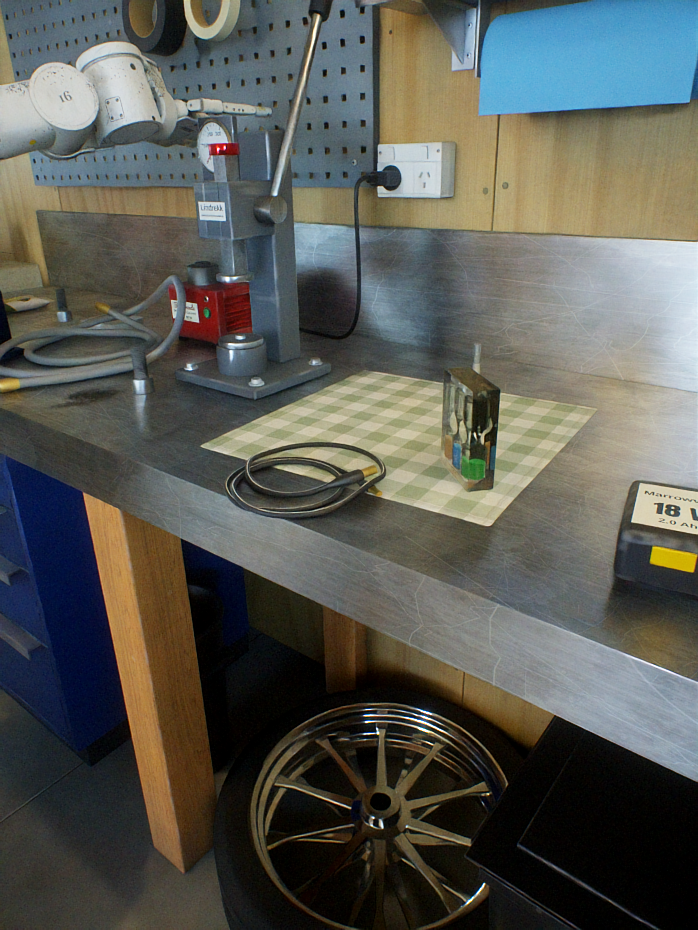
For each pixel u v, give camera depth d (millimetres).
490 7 859
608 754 801
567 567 522
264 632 1770
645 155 860
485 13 853
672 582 470
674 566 463
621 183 888
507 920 711
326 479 674
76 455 810
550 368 1010
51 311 1494
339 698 1383
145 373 935
